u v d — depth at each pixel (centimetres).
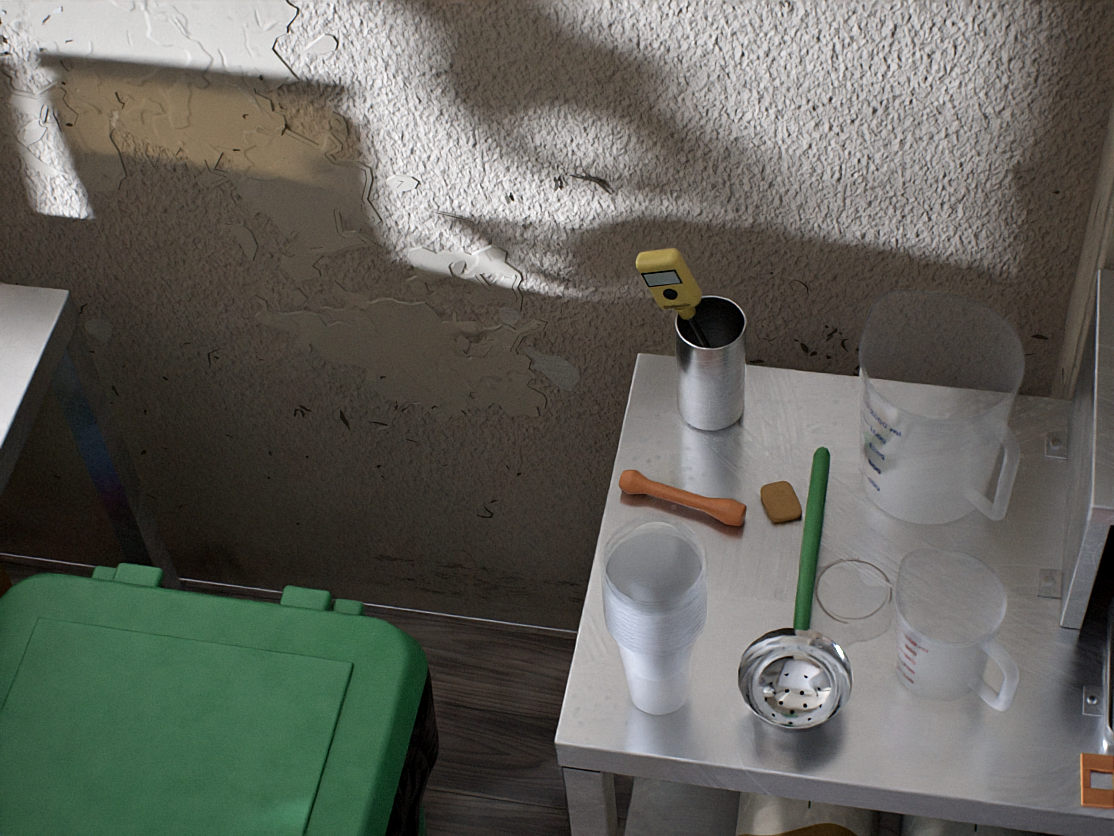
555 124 198.1
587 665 181.1
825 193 198.5
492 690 271.8
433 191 209.5
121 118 209.4
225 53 198.7
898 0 177.2
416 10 189.4
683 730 176.4
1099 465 166.9
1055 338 209.1
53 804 181.7
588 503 250.7
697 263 210.6
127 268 230.3
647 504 191.7
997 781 171.3
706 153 197.3
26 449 266.4
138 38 199.3
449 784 263.3
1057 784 170.8
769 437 195.8
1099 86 180.5
